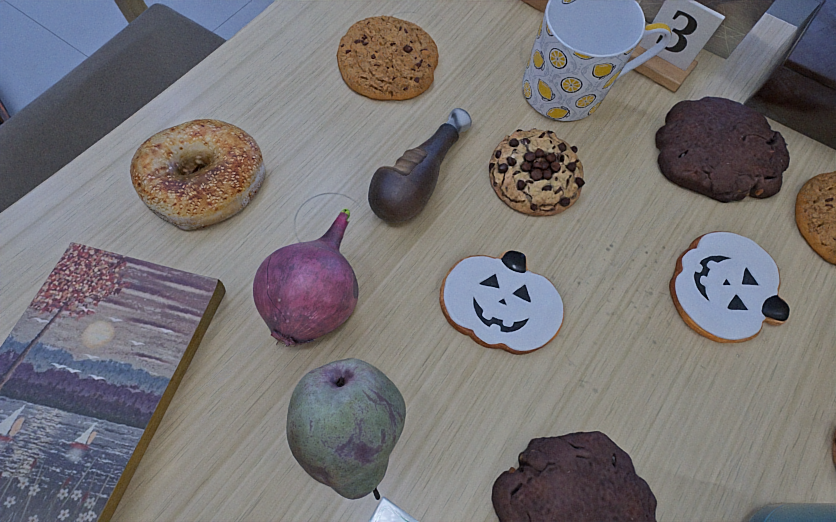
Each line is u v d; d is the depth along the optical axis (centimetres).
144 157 44.2
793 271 48.7
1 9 143.3
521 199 48.0
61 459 36.5
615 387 43.3
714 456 41.9
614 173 51.6
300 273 37.3
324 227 46.9
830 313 47.4
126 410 37.9
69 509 35.4
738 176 49.6
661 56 55.8
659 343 45.1
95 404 37.9
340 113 51.9
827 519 33.3
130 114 82.8
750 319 45.2
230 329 42.7
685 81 56.6
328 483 35.6
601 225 49.2
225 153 45.4
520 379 42.9
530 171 48.9
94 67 85.5
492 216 48.7
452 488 39.4
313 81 53.1
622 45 50.9
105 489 35.9
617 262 47.8
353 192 48.5
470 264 45.3
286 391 41.2
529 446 40.0
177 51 88.1
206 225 45.0
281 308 37.5
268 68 53.3
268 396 40.9
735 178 49.6
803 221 49.9
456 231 47.8
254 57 53.6
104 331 39.8
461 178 50.1
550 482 38.1
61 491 35.8
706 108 52.5
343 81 53.4
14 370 38.5
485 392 42.3
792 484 41.7
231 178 44.9
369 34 54.1
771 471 41.9
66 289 40.9
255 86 52.3
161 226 45.8
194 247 45.2
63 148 79.6
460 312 43.5
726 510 40.5
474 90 54.3
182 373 40.4
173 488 38.2
